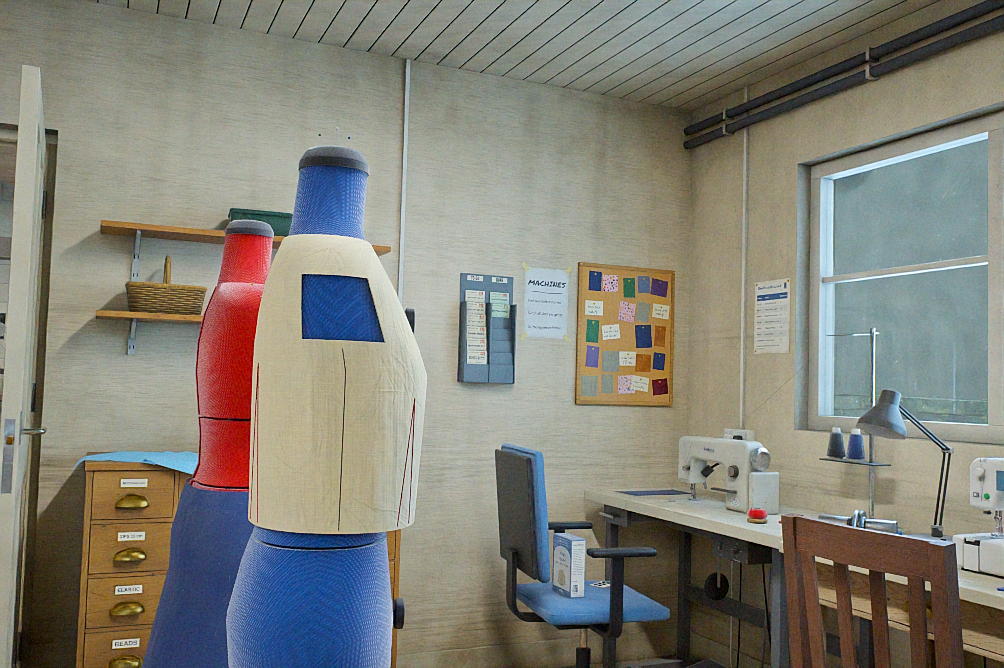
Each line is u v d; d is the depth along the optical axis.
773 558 2.821
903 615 2.244
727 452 3.278
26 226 2.341
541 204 3.859
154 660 1.682
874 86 3.197
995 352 2.786
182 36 3.284
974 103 2.821
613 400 3.955
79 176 3.128
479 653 3.653
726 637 3.794
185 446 3.237
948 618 1.655
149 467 2.771
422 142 3.649
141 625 2.752
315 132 3.471
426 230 3.642
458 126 3.716
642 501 3.448
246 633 1.098
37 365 3.124
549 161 3.883
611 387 3.951
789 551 1.994
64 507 3.071
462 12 3.164
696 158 4.154
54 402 3.070
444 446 3.639
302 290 1.114
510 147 3.809
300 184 1.255
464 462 3.672
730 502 3.248
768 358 3.638
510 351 3.732
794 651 1.999
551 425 3.840
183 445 3.234
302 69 3.460
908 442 2.989
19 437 2.350
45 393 3.060
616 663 3.888
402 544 3.552
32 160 2.353
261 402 1.156
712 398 3.959
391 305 1.165
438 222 3.664
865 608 2.355
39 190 3.038
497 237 3.769
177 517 1.804
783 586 2.793
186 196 3.270
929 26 2.935
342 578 1.109
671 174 4.139
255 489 1.163
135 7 3.200
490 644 3.689
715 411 3.935
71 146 3.121
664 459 4.066
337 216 1.235
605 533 3.928
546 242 3.862
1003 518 2.663
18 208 2.334
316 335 1.116
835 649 3.060
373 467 1.128
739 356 3.805
